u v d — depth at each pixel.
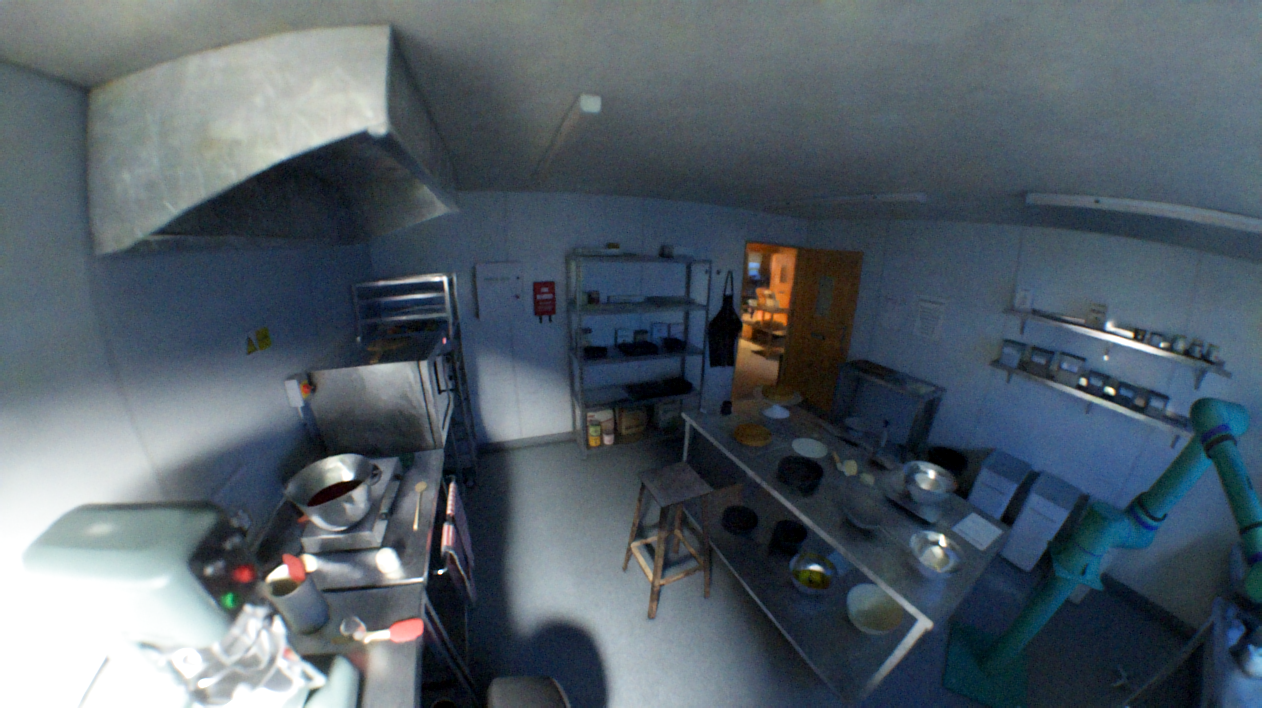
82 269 0.283
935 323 2.572
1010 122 0.635
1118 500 1.223
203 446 0.666
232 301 0.850
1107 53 0.238
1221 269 0.600
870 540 1.077
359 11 0.402
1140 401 1.135
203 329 0.707
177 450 0.561
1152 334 0.994
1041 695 0.812
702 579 1.911
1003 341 2.041
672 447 3.385
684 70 0.773
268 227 1.001
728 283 3.613
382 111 0.528
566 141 1.250
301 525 0.990
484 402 3.030
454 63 0.674
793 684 1.251
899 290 2.864
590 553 2.098
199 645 0.237
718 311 3.671
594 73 0.799
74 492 0.237
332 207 1.572
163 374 0.540
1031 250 1.749
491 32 0.569
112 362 0.376
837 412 3.701
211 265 0.733
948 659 1.178
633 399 3.197
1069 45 0.280
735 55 0.675
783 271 8.435
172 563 0.230
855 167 1.473
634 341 3.368
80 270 0.278
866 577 1.615
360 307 2.123
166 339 0.555
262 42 0.367
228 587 0.304
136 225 0.353
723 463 3.122
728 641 1.510
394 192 1.773
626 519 2.418
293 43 0.398
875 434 3.190
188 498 0.567
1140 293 1.100
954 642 1.257
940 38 0.432
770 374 5.499
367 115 0.518
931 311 2.595
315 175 1.338
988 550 0.925
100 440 0.325
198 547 0.273
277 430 1.078
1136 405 1.146
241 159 0.435
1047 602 0.863
